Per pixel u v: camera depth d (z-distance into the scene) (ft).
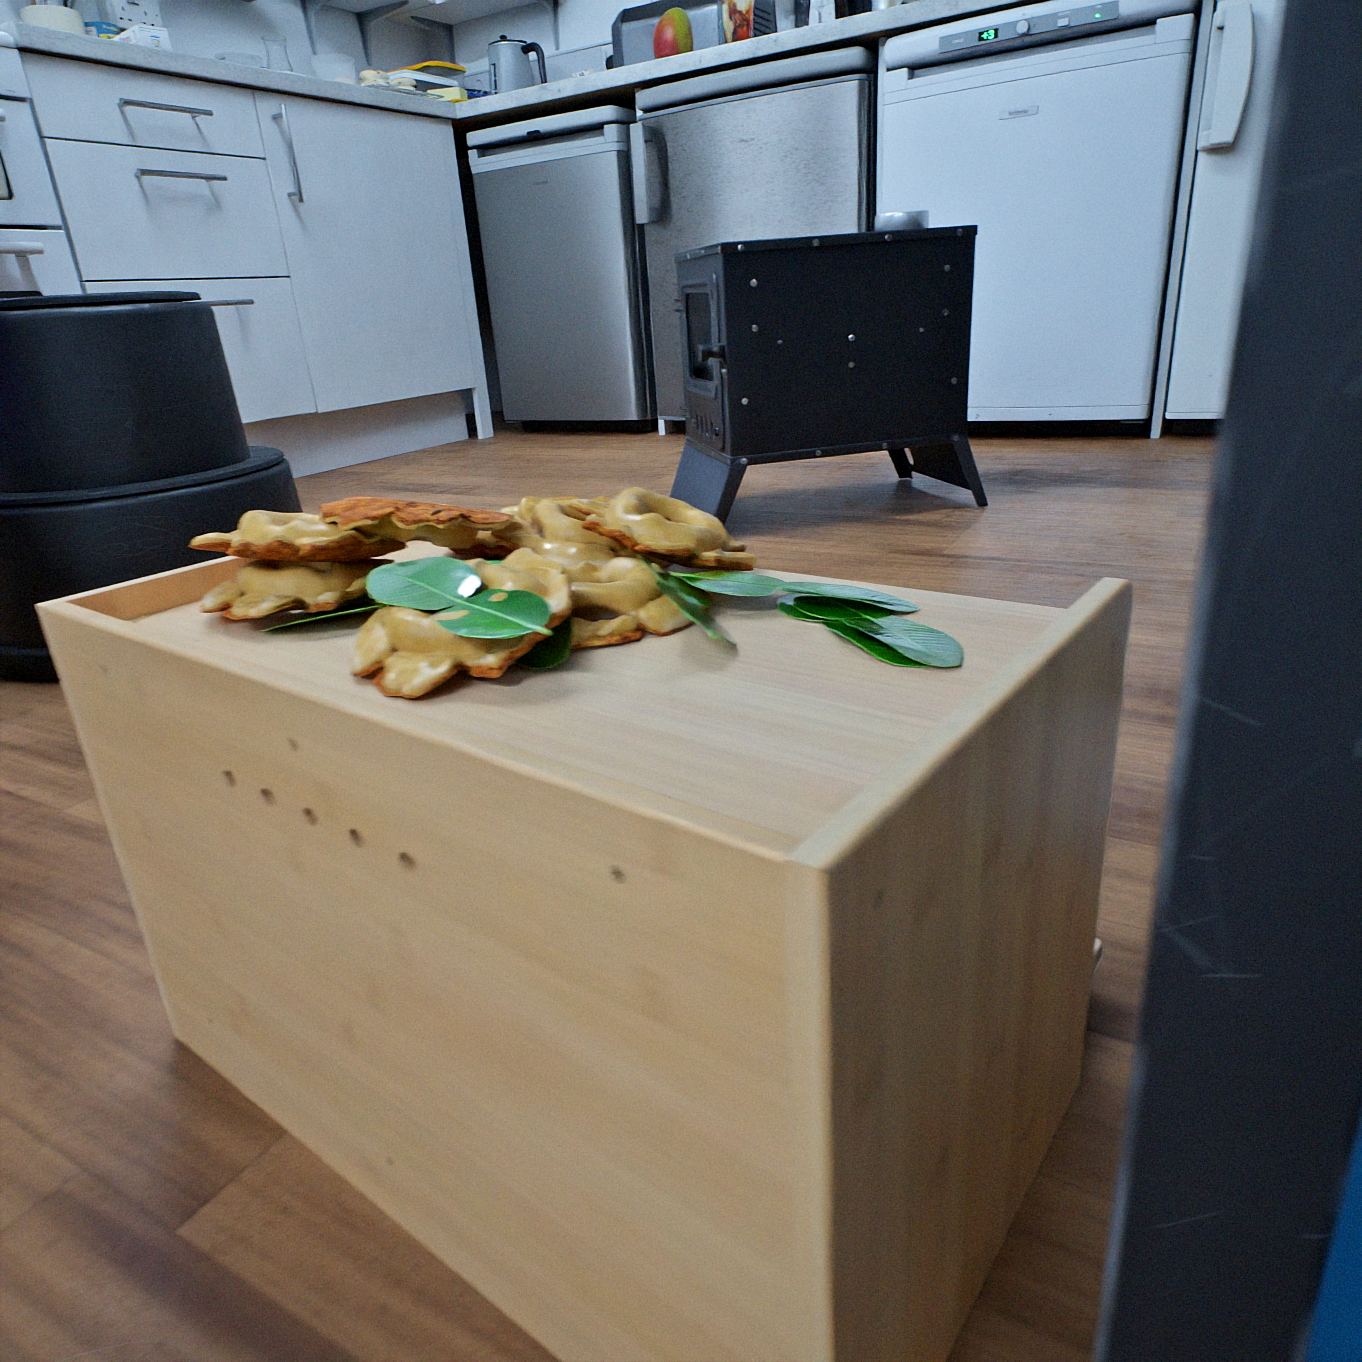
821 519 5.318
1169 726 2.671
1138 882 2.012
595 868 0.819
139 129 6.457
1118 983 1.735
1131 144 6.276
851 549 4.676
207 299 7.008
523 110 8.605
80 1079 1.694
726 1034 0.782
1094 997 1.706
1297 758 0.344
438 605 1.210
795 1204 0.799
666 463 7.468
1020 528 4.825
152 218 6.601
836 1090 0.744
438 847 0.970
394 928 1.089
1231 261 6.246
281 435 7.903
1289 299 0.300
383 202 8.245
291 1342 1.233
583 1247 1.056
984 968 1.004
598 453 8.206
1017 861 1.032
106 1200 1.455
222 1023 1.585
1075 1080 1.503
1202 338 6.470
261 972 1.397
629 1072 0.888
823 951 0.687
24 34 5.771
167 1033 1.788
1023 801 1.010
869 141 7.215
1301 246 0.294
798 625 1.309
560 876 0.854
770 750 0.961
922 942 0.840
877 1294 0.910
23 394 3.477
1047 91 6.376
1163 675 3.000
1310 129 0.284
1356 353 0.297
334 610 1.488
